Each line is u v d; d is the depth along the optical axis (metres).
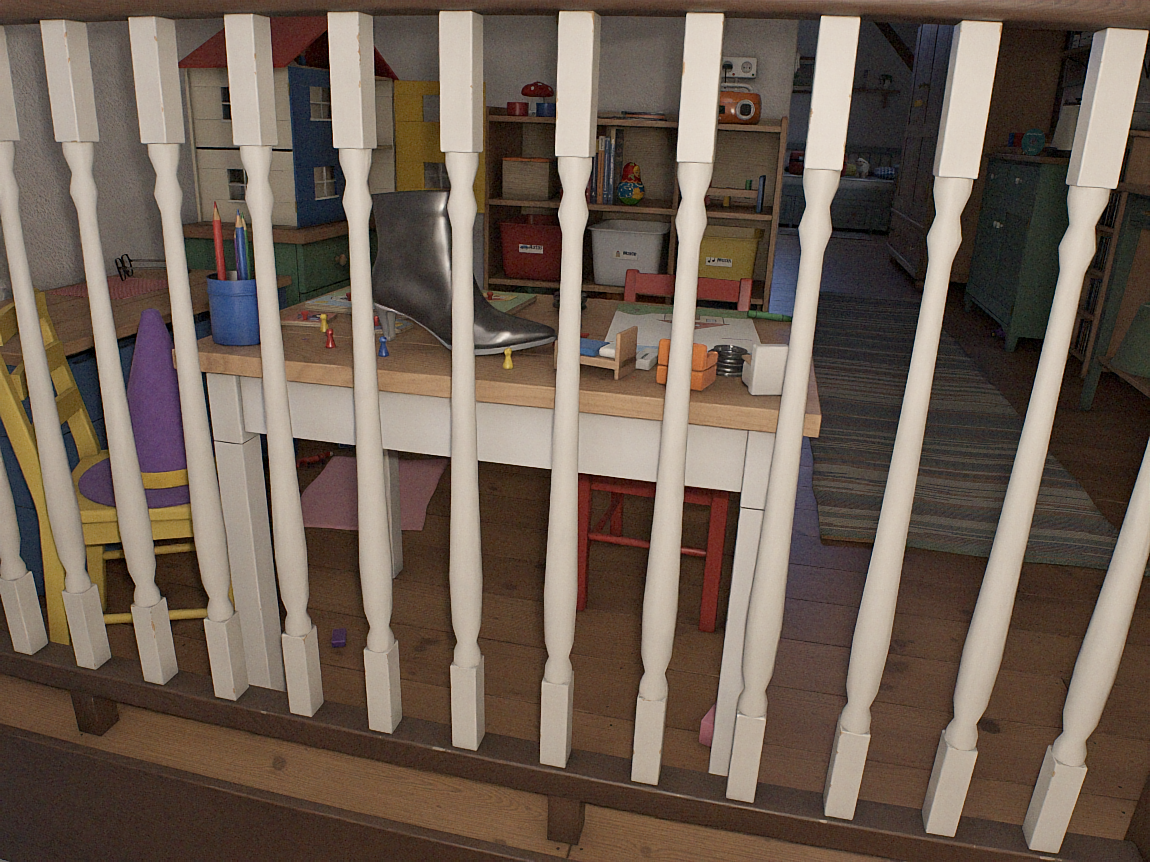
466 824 1.042
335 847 1.046
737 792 0.940
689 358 0.798
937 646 1.449
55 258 1.841
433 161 2.649
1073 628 1.513
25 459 1.126
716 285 1.555
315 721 1.044
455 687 0.980
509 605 1.533
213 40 2.159
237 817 1.071
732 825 0.947
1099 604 0.789
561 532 0.880
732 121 2.613
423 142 2.637
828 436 2.435
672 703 1.284
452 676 0.976
